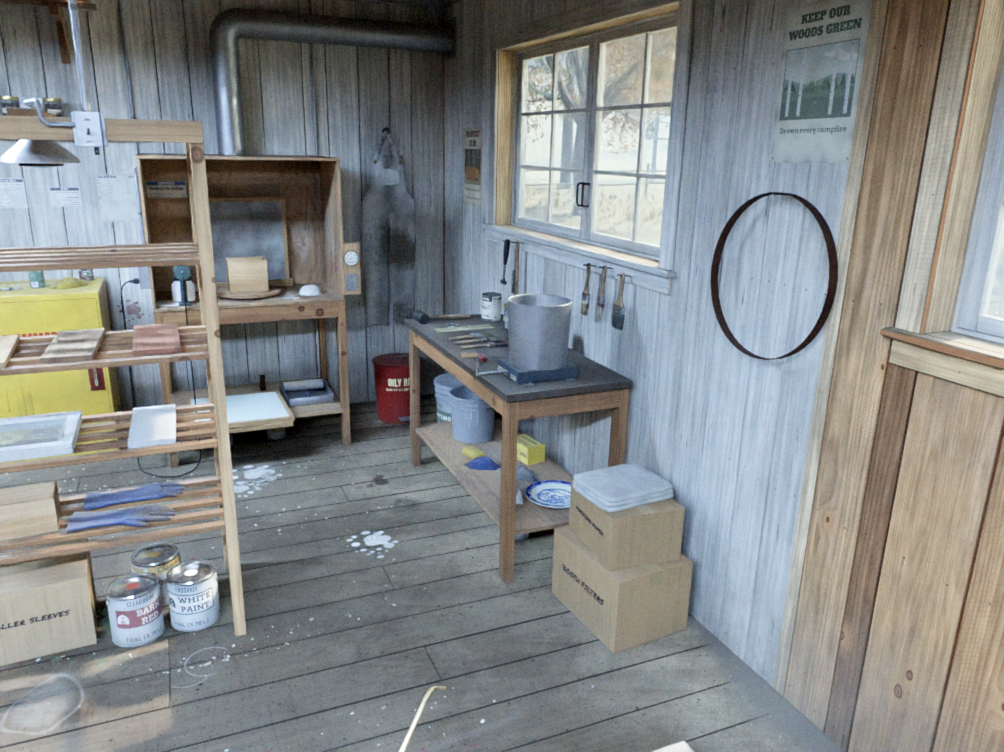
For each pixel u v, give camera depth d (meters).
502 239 4.119
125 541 2.481
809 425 2.227
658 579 2.631
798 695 2.376
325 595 2.938
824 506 2.203
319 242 4.514
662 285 2.805
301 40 4.253
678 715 2.351
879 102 1.909
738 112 2.376
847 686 2.187
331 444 4.413
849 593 2.148
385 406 4.739
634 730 2.286
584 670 2.546
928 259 1.807
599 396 2.976
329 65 4.494
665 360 2.861
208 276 2.322
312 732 2.254
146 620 2.615
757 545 2.485
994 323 1.810
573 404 2.938
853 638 2.150
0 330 3.758
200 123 2.184
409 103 4.733
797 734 2.279
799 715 2.354
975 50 1.676
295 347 4.869
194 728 2.259
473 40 4.275
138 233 4.342
